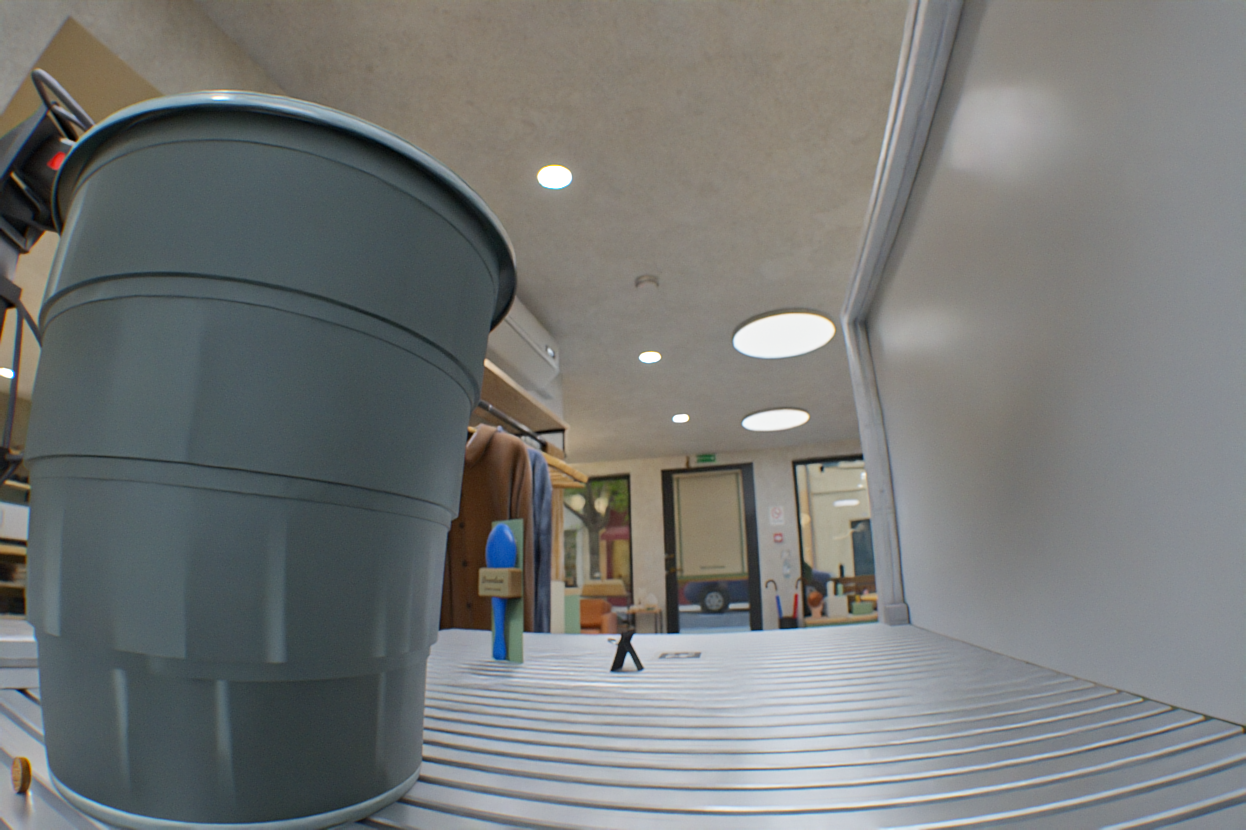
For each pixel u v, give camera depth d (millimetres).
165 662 162
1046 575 390
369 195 229
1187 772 140
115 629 155
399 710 238
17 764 140
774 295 2606
